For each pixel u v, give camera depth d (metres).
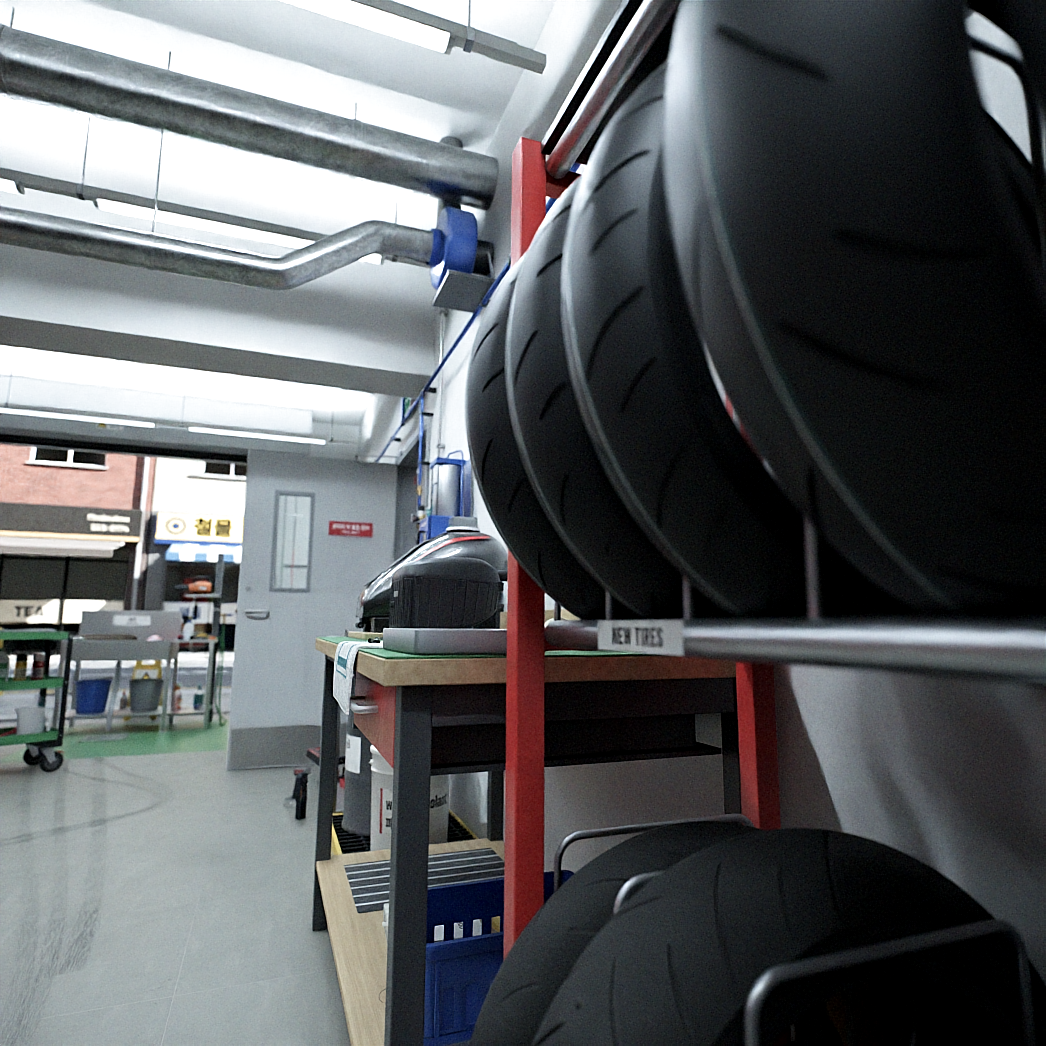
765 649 0.482
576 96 0.859
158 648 5.732
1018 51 0.243
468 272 2.781
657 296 0.474
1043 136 0.782
